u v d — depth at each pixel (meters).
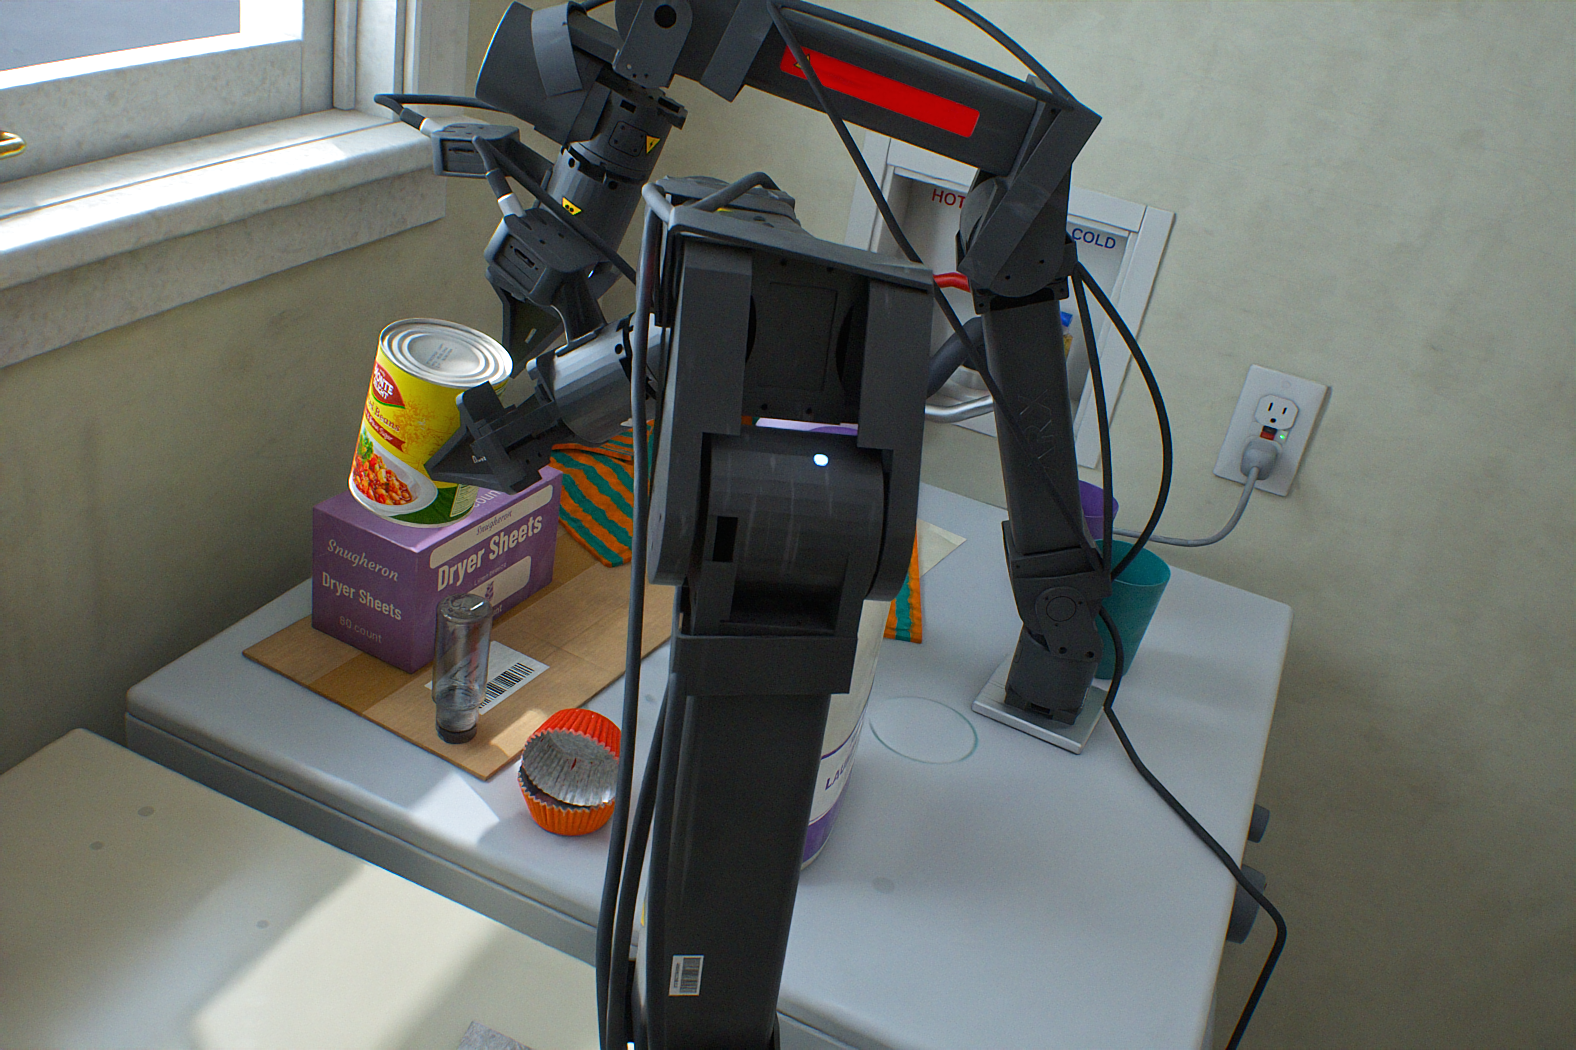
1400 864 1.434
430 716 0.951
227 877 0.808
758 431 0.477
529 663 1.021
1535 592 1.277
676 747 0.466
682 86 1.404
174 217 0.869
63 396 0.893
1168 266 1.289
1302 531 1.338
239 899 0.796
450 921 0.808
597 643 1.058
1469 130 1.152
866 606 0.814
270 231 0.999
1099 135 1.268
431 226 1.201
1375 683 1.369
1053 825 0.969
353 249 1.114
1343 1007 1.526
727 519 0.481
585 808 0.858
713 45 0.829
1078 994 0.836
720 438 0.468
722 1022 0.541
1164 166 1.257
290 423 1.114
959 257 0.914
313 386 1.125
